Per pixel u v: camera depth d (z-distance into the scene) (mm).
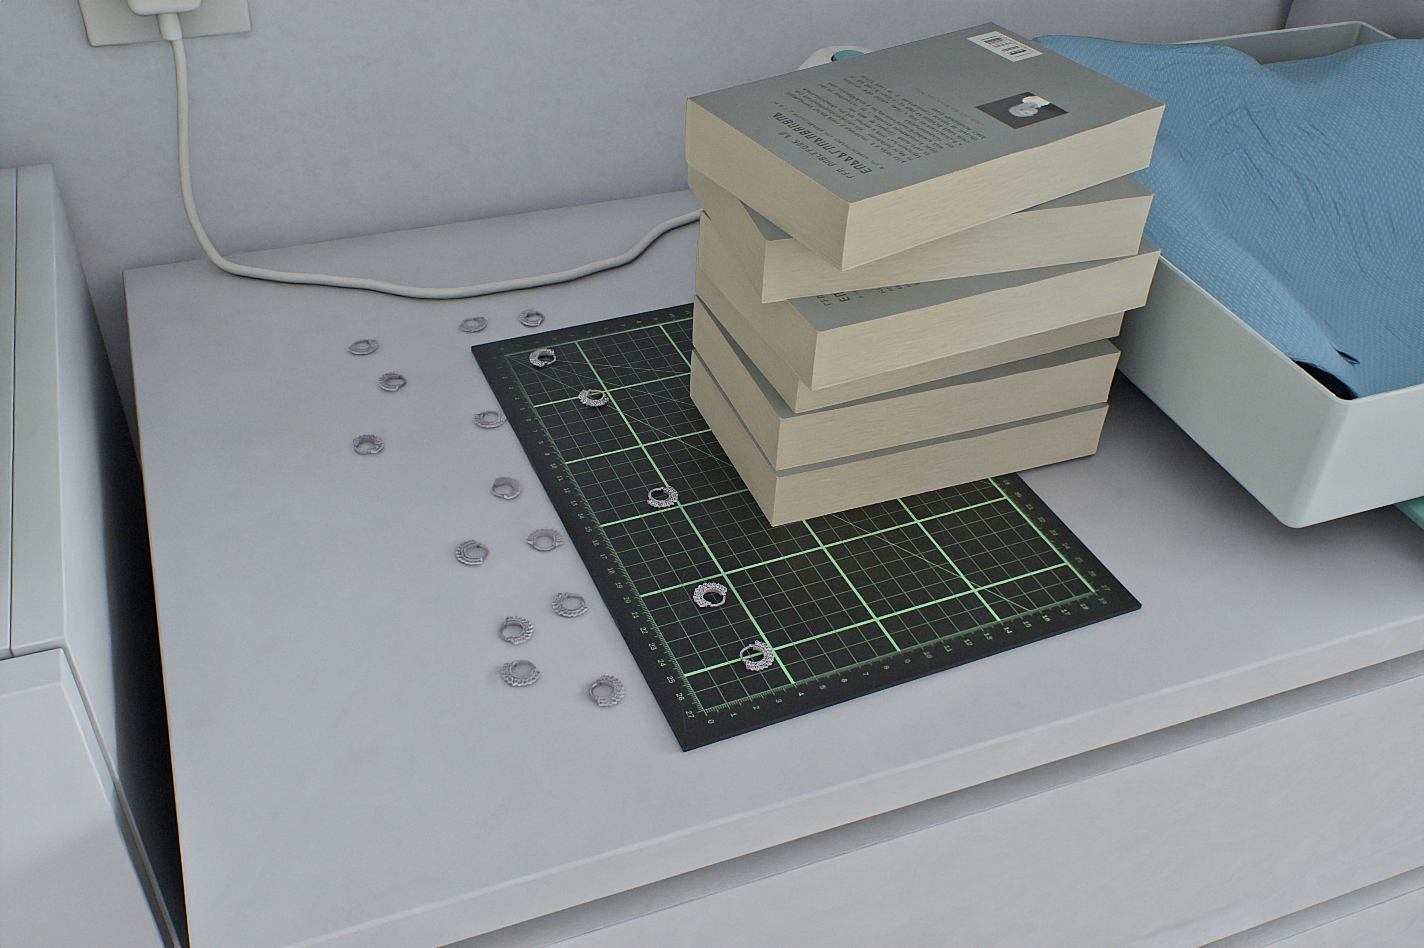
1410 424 579
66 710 464
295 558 605
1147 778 603
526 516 633
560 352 735
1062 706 554
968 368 630
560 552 615
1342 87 771
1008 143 553
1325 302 714
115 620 603
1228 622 596
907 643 574
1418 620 604
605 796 510
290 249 815
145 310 757
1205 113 784
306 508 632
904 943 616
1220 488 669
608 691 551
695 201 881
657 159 891
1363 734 655
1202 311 622
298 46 764
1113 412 715
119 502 716
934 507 645
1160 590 610
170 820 646
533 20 804
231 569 598
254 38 753
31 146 745
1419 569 628
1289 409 582
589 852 491
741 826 510
